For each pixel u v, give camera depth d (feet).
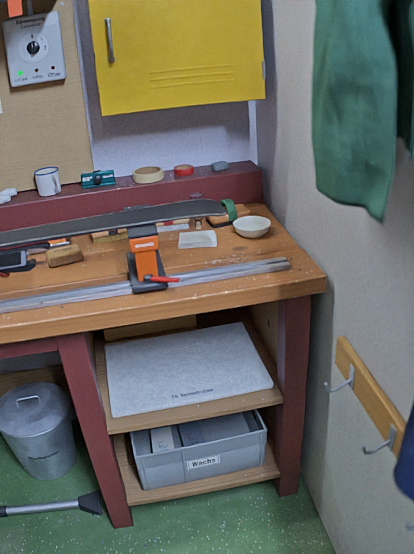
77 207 4.994
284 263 4.056
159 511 5.313
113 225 3.714
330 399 4.402
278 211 5.119
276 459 5.254
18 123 4.826
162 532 5.057
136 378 4.963
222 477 5.187
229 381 4.835
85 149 5.085
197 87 4.340
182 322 5.615
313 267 4.050
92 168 5.189
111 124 5.089
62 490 5.612
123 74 4.170
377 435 3.494
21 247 3.671
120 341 5.577
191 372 4.993
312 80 2.730
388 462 3.340
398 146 2.696
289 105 4.276
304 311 4.235
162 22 4.025
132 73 4.181
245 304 3.895
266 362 5.135
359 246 3.427
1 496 5.513
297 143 4.264
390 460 3.306
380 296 3.223
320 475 4.918
